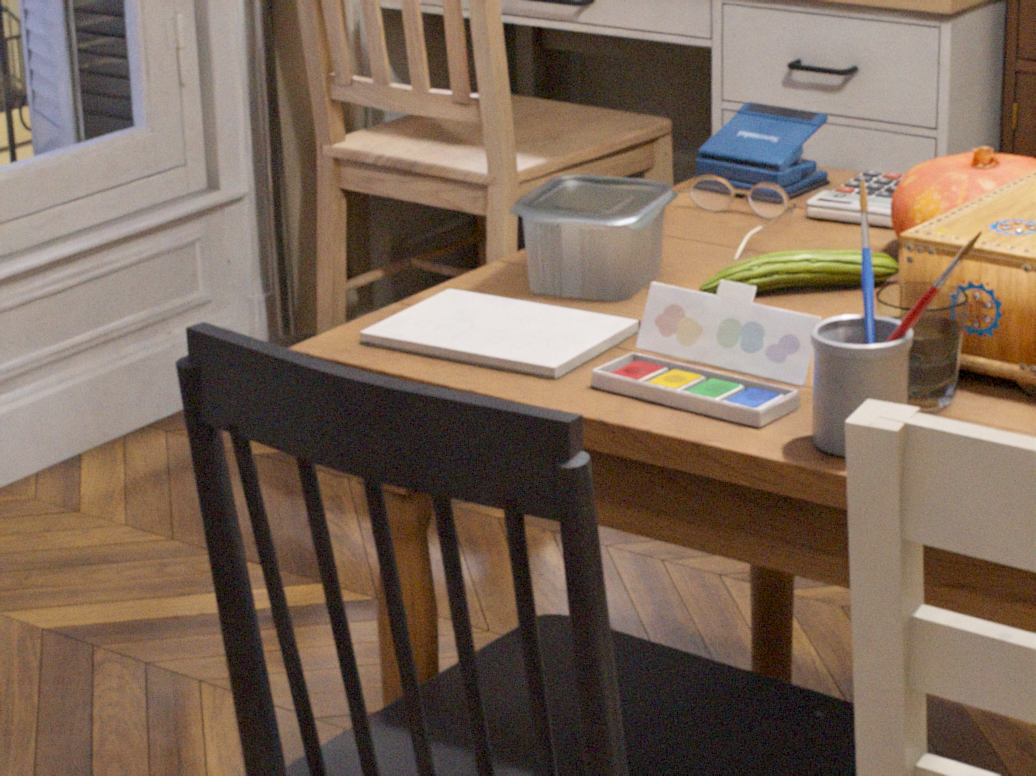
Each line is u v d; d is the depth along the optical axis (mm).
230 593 2047
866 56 3893
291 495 3969
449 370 2238
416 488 1835
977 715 3211
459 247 4524
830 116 3962
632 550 3729
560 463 1751
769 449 2036
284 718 3256
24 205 4035
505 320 2327
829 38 3922
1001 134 4001
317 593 3617
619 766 1851
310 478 1922
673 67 4806
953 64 3822
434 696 2294
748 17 3999
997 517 1503
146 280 4245
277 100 4288
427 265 4404
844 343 2047
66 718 3274
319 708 3279
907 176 2489
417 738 1982
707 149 2760
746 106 2807
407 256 4703
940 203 2411
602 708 1826
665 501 2165
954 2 3766
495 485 1795
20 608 3598
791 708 2253
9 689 3357
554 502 1771
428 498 2355
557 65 4975
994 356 2142
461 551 3744
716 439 2060
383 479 1850
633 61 4857
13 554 3782
